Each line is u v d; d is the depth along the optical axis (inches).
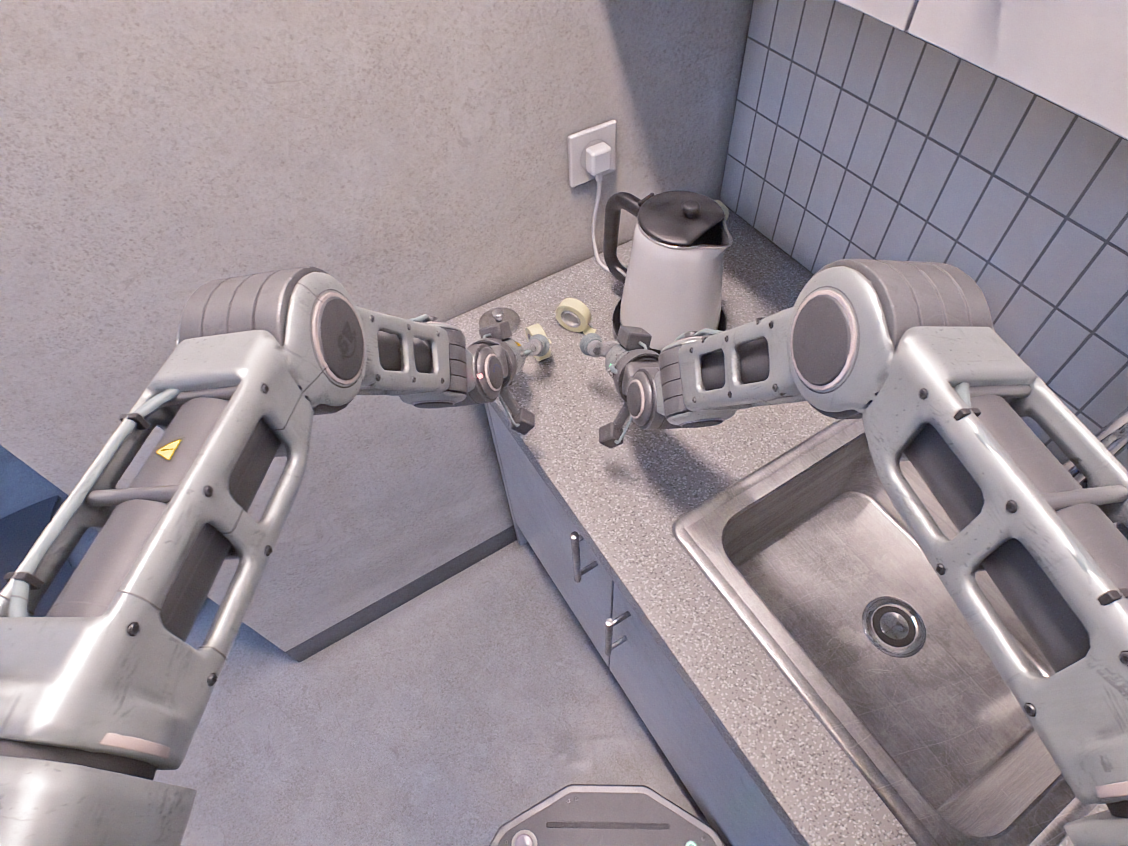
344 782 56.60
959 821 28.01
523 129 34.71
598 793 46.89
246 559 12.86
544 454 35.20
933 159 31.75
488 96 32.24
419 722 59.45
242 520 12.71
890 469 13.57
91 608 10.47
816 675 27.91
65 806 8.17
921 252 34.89
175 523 11.14
